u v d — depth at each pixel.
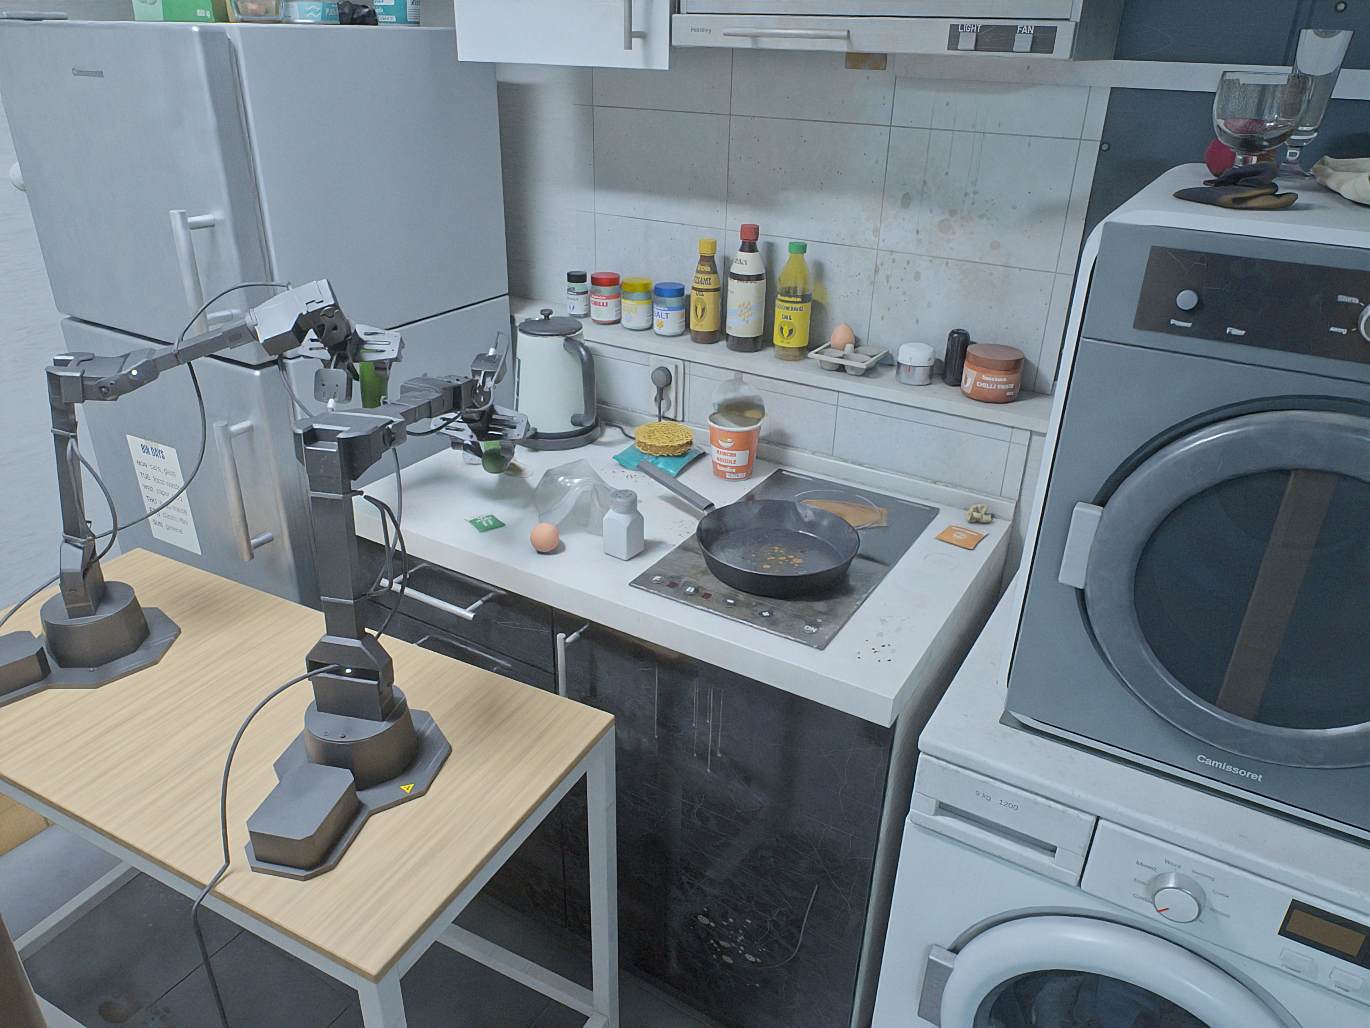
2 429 1.885
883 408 1.655
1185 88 1.353
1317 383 0.846
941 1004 1.244
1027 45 1.162
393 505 1.600
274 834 1.059
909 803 1.427
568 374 1.788
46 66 1.481
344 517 1.096
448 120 1.703
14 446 1.912
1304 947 0.981
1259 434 0.859
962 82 1.511
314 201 1.508
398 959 0.998
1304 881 0.957
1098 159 1.458
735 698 1.323
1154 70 1.364
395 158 1.624
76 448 1.281
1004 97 1.488
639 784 1.495
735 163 1.756
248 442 1.574
